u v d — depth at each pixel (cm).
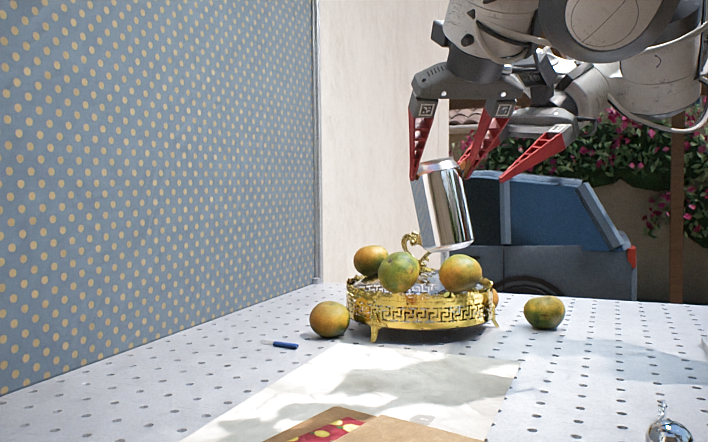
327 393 92.7
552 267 517.3
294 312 149.8
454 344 119.6
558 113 86.7
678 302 709.5
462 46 64.8
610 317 142.8
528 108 91.8
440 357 110.9
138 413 86.3
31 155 98.4
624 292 504.7
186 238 133.7
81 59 107.4
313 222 190.7
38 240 99.8
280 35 171.0
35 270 99.3
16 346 96.4
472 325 121.8
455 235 78.7
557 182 539.2
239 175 152.4
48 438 78.5
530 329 131.5
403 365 106.2
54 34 102.4
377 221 261.4
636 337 124.9
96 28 110.5
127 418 84.5
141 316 121.4
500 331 129.8
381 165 265.3
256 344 121.0
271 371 103.8
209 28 141.0
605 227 505.4
